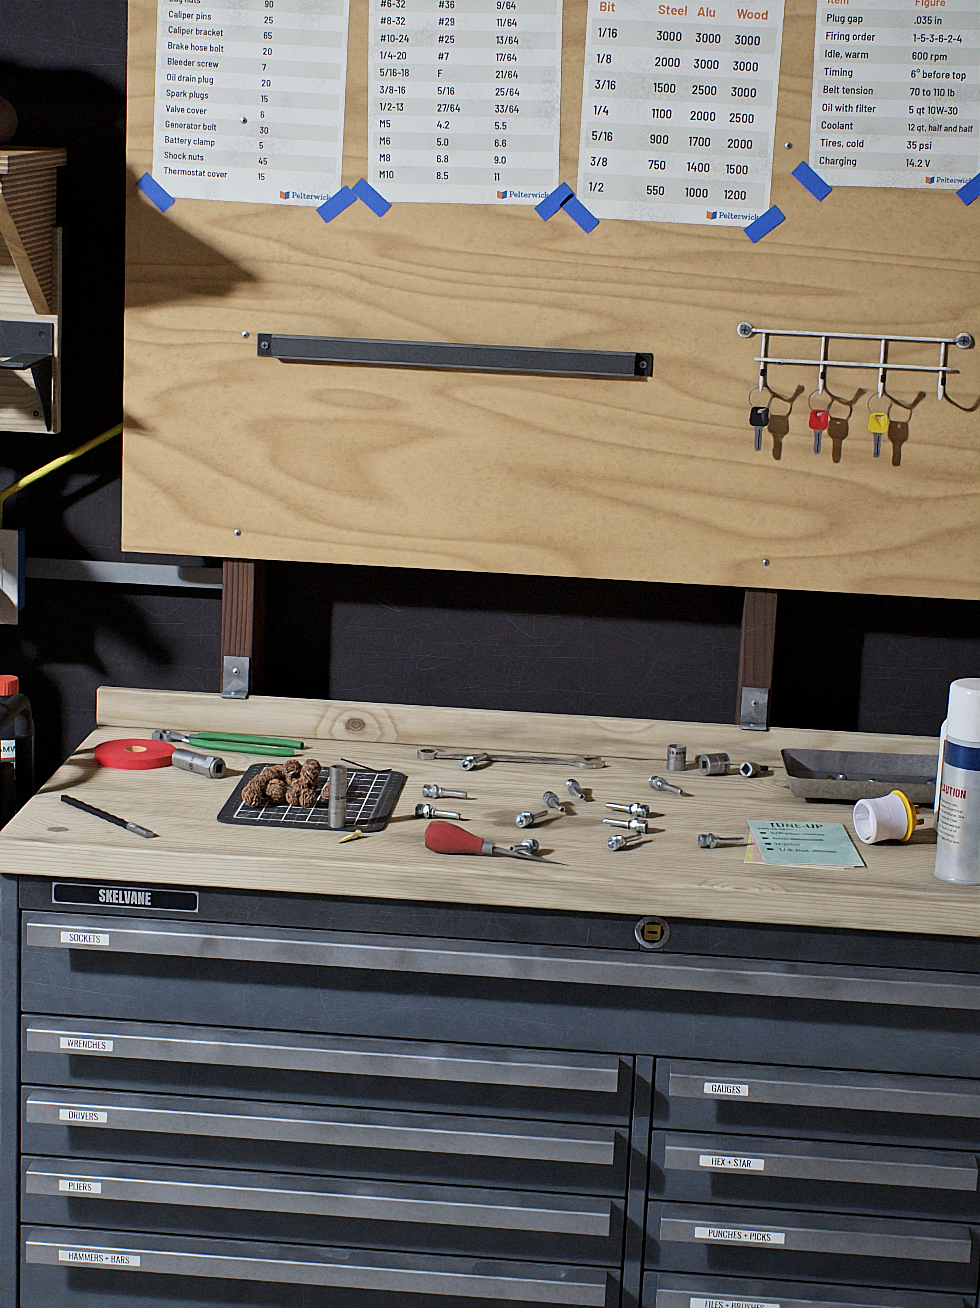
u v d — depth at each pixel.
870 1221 2.697
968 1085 2.652
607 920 2.652
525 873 2.640
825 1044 2.665
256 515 3.072
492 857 2.688
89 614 3.218
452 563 3.065
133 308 3.030
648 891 2.630
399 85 2.951
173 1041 2.683
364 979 2.689
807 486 3.013
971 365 2.969
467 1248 2.744
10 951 2.710
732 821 2.854
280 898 2.675
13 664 3.240
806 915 2.622
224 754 3.033
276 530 3.074
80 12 3.062
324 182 2.981
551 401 3.015
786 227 2.952
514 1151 2.680
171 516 3.080
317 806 2.832
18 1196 2.773
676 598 3.156
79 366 3.153
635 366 2.996
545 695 3.195
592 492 3.034
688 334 2.987
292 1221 2.753
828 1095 2.640
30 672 3.240
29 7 3.065
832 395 2.989
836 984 2.614
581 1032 2.682
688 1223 2.682
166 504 3.077
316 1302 2.771
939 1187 2.652
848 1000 2.617
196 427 3.055
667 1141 2.678
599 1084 2.657
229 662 3.121
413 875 2.646
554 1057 2.678
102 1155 2.754
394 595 3.183
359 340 3.004
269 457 3.055
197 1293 2.779
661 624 3.165
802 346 2.979
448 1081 2.705
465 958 2.639
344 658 3.205
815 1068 2.675
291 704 3.109
